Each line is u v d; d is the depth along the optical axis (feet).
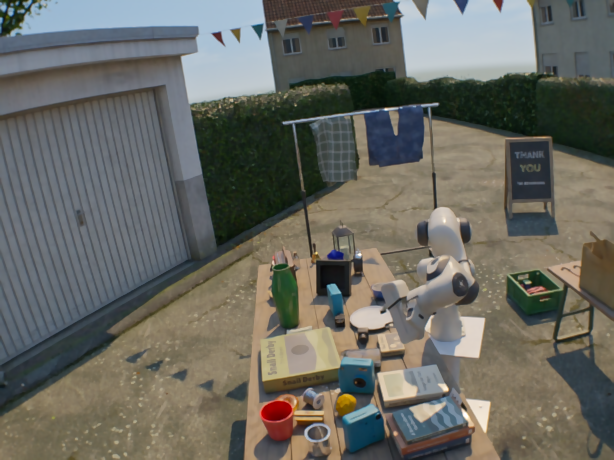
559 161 24.640
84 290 13.245
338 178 12.749
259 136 19.631
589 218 15.438
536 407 7.285
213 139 17.320
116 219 14.209
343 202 21.977
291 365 5.410
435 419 4.055
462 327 6.789
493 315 10.471
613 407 6.737
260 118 19.771
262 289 8.081
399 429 4.070
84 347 11.622
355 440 4.111
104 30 11.669
